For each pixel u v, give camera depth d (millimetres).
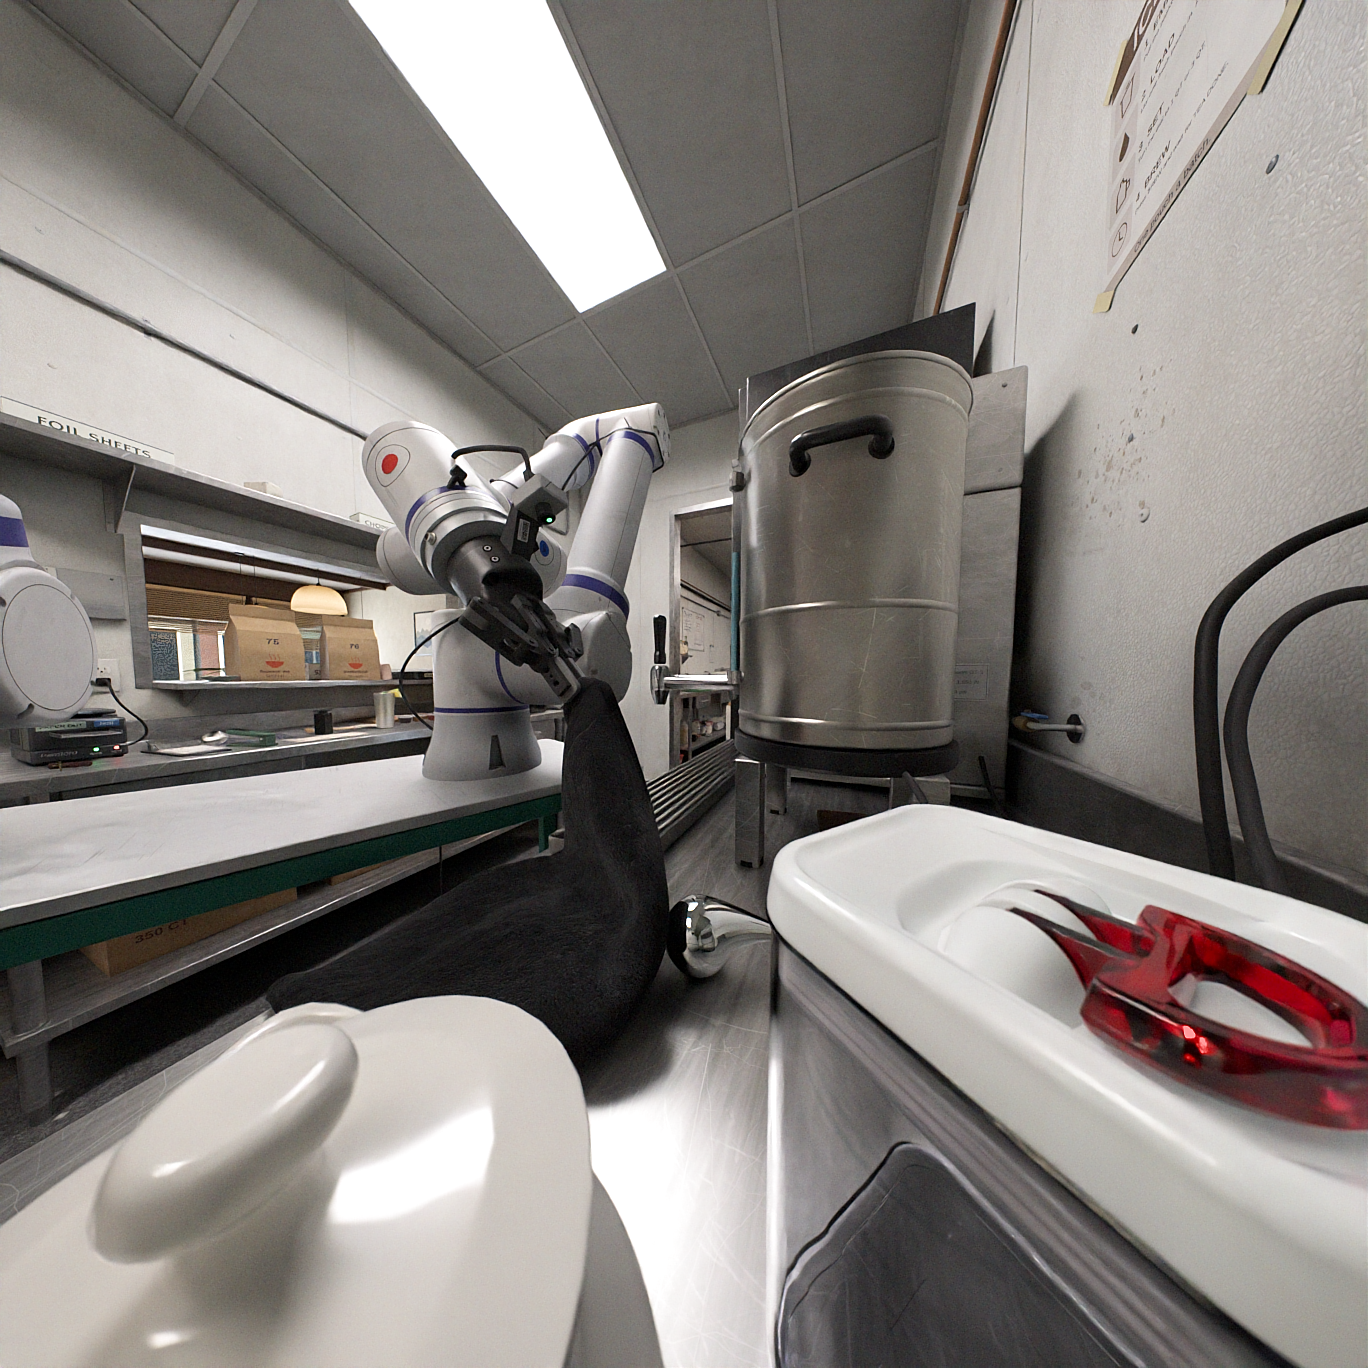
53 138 1182
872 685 335
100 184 1257
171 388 1398
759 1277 130
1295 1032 71
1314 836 244
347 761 1921
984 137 952
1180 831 300
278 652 1585
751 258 1830
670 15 1156
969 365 870
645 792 309
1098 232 483
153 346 1359
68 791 925
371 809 479
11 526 344
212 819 444
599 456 879
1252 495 288
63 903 293
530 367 2486
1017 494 564
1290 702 259
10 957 280
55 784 898
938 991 65
